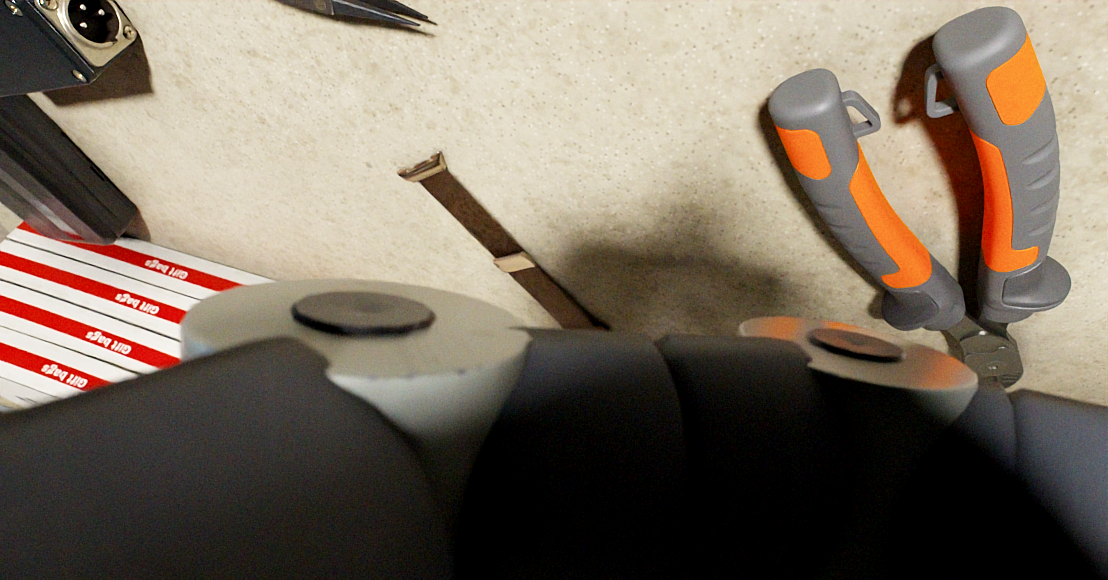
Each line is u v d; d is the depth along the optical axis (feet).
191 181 1.073
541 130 0.738
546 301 1.024
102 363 1.147
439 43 0.675
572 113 0.704
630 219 0.817
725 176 0.711
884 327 0.835
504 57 0.667
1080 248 0.628
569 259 0.926
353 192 0.950
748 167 0.690
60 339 1.193
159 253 1.332
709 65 0.602
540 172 0.796
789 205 0.715
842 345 0.168
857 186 0.556
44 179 1.041
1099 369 0.768
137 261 1.316
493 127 0.756
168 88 0.875
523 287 1.010
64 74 0.752
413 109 0.770
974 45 0.418
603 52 0.627
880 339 0.181
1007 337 0.736
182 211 1.177
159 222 1.251
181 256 1.327
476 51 0.671
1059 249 0.638
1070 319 0.714
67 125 1.049
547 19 0.613
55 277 1.288
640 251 0.863
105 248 1.339
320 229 1.068
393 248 1.046
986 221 0.580
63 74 0.752
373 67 0.731
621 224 0.830
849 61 0.551
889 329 0.835
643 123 0.685
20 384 1.125
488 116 0.744
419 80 0.728
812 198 0.591
